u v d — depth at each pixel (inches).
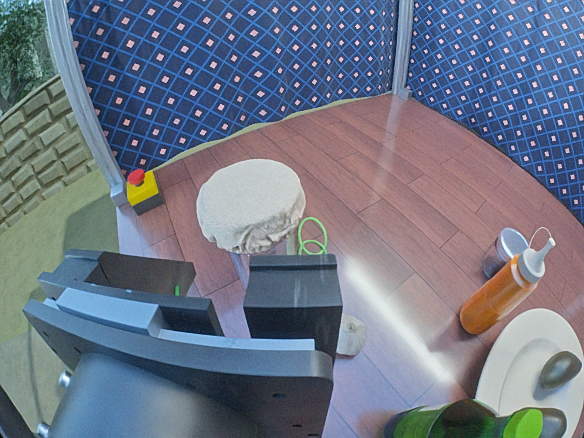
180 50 18.24
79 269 2.78
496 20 15.75
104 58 14.01
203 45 18.74
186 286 6.00
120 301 2.16
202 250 16.79
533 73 15.59
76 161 72.35
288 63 25.10
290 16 21.08
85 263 2.92
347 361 11.57
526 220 16.90
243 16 19.17
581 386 4.71
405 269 15.06
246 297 2.49
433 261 15.25
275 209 8.49
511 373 8.63
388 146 24.54
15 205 59.40
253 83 25.03
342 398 10.21
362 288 14.44
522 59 16.18
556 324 8.77
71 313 1.99
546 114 16.59
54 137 60.64
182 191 21.11
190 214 19.15
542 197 18.90
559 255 13.72
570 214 16.81
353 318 11.72
